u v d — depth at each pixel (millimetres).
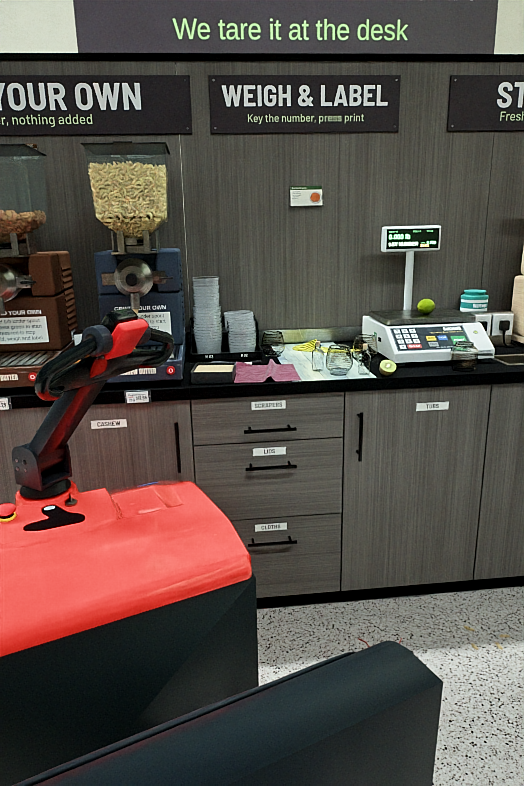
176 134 2152
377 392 1840
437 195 2312
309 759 532
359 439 1835
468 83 2194
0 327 1911
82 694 1046
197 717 596
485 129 2247
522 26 3857
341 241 2324
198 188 2213
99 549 1138
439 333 2000
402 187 2289
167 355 1283
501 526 2030
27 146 1714
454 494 1974
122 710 1094
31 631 979
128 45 3633
